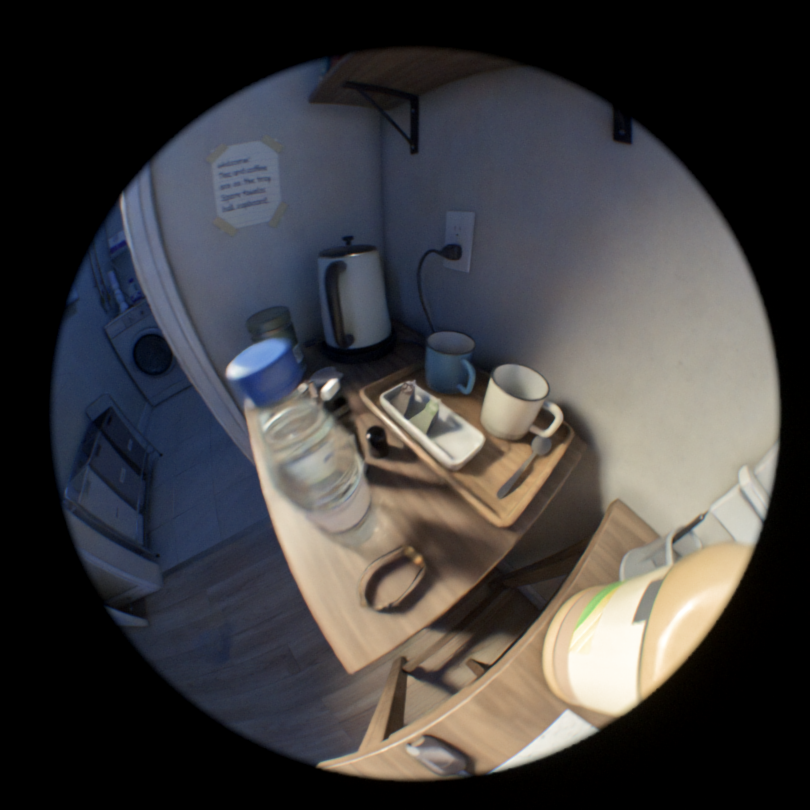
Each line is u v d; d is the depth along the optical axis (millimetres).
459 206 325
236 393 526
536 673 146
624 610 102
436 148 275
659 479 241
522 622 661
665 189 91
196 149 144
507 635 631
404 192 394
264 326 333
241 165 231
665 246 133
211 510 944
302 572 198
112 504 528
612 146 103
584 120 100
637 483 278
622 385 257
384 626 166
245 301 421
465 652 599
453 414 324
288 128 224
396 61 95
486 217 301
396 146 326
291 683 461
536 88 97
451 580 199
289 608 687
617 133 83
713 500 159
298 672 502
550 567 409
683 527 158
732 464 130
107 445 620
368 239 512
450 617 702
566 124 120
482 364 478
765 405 75
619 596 123
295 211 367
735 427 122
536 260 281
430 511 254
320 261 356
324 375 399
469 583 196
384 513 251
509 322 376
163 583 596
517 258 303
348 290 377
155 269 238
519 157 200
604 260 205
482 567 207
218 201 254
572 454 306
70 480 342
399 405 342
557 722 88
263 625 613
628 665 60
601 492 346
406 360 476
